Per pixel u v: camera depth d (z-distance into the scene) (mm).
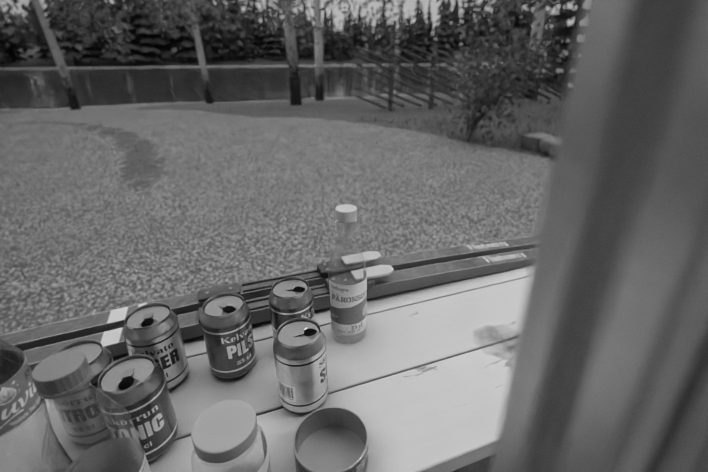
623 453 72
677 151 55
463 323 691
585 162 69
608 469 74
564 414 92
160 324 512
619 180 70
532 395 91
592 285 79
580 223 72
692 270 56
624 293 66
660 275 60
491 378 576
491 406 531
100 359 455
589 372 75
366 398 542
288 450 471
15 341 606
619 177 70
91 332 633
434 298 763
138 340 500
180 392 549
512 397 98
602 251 76
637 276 63
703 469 93
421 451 471
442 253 867
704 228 54
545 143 4586
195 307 684
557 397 91
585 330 83
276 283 600
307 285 611
